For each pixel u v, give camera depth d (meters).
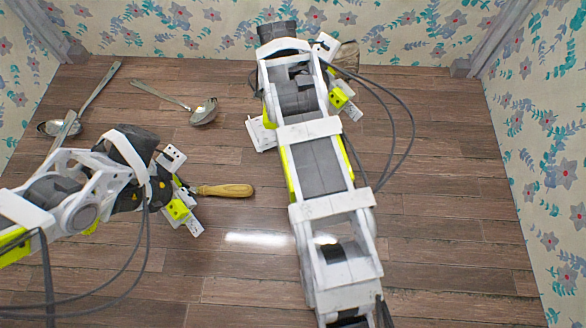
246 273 0.650
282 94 0.407
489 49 0.785
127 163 0.452
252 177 0.749
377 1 0.732
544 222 0.620
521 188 0.691
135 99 0.862
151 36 0.866
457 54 0.855
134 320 0.614
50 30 0.850
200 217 0.706
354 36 0.824
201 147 0.789
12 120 0.786
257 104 0.848
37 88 0.854
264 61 0.434
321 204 0.330
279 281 0.642
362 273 0.302
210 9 0.779
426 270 0.648
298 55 0.438
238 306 0.622
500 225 0.688
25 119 0.822
